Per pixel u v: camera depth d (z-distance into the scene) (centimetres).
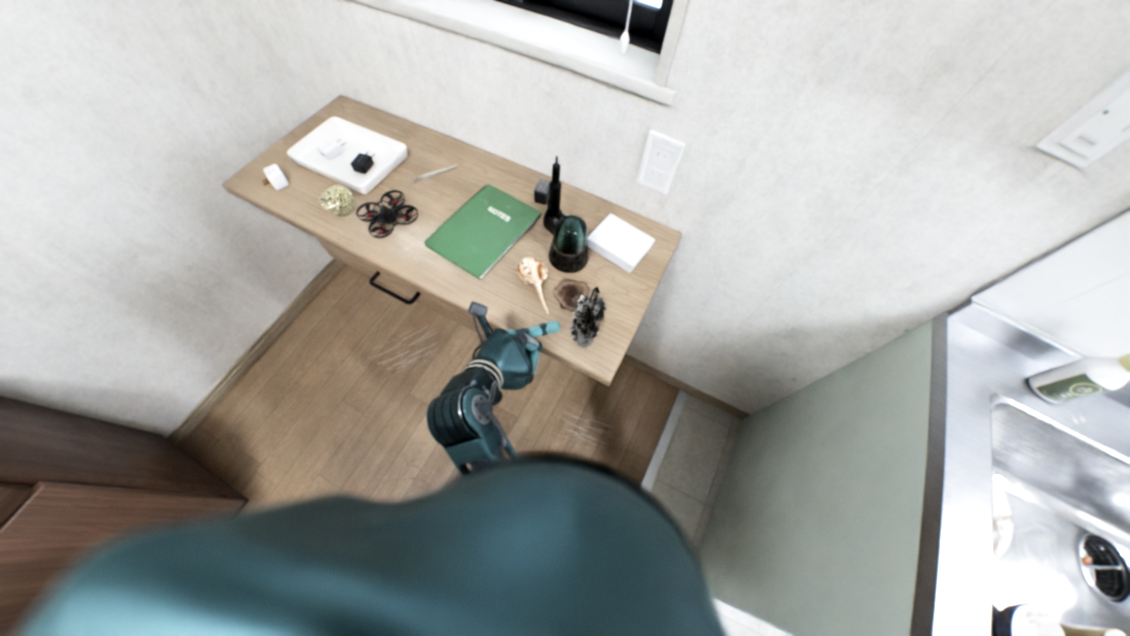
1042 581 63.1
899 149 49.8
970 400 57.7
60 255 75.0
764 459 109.7
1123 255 44.7
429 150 87.5
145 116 78.5
